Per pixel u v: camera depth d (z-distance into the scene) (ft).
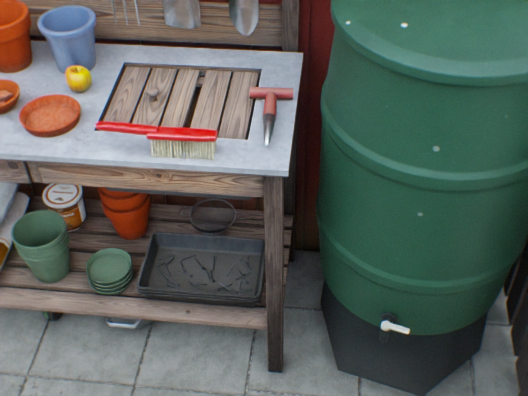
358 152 5.296
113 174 5.776
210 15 6.438
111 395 7.341
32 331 7.931
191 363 7.592
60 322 8.005
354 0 5.102
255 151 5.553
